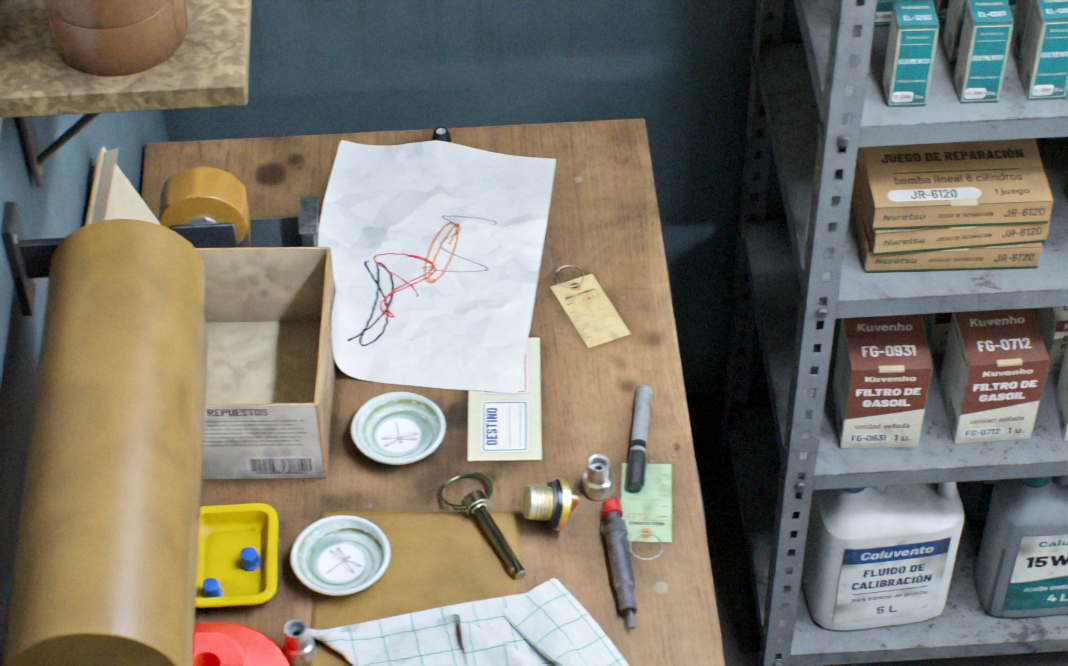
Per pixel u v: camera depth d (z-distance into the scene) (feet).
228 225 7.883
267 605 7.097
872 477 9.065
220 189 7.853
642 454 7.449
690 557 7.215
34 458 5.335
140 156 8.533
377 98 9.372
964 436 9.102
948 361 9.129
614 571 7.113
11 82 5.663
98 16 5.534
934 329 9.361
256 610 7.084
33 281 6.065
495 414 7.627
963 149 8.299
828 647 10.022
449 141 8.481
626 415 7.629
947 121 7.621
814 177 7.908
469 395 7.690
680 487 7.413
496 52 9.228
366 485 7.427
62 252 5.783
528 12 9.081
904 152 8.290
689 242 10.145
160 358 5.509
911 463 9.068
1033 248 8.281
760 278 9.787
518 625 7.016
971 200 8.111
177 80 5.664
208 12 5.848
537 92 9.407
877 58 7.848
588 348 7.841
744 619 10.524
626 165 8.480
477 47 9.201
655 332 7.891
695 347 10.685
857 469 9.049
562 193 8.378
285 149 8.554
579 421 7.612
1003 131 7.669
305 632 6.851
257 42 9.103
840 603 9.898
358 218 8.290
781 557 9.414
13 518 5.773
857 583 9.788
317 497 7.394
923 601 9.966
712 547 10.814
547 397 7.687
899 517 9.550
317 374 7.259
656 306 7.977
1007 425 9.073
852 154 7.687
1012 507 9.613
